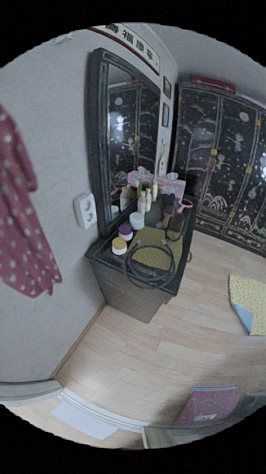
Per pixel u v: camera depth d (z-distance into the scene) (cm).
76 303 64.2
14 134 13.1
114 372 61.7
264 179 89.2
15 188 19.5
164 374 60.0
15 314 27.7
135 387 52.0
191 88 66.6
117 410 32.9
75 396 38.2
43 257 30.5
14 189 19.6
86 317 80.3
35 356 35.2
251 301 95.8
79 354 69.7
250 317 81.0
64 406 25.6
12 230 22.5
